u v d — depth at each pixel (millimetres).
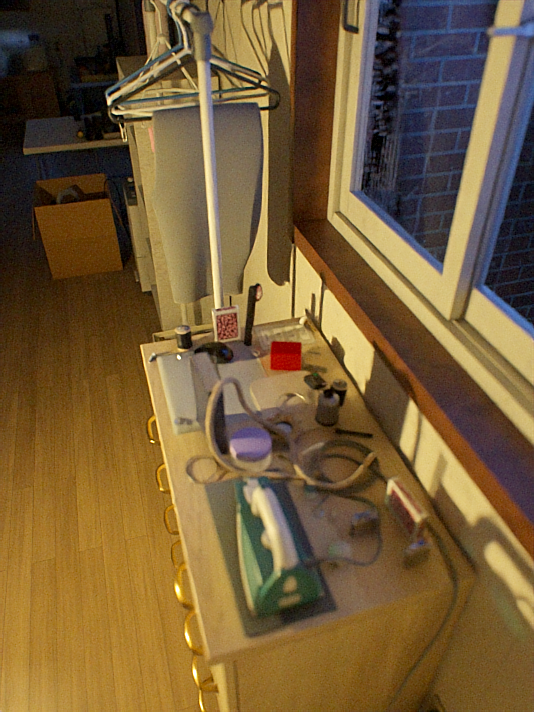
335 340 1377
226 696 907
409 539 966
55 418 2340
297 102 1315
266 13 1418
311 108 1333
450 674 1097
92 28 5502
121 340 2771
